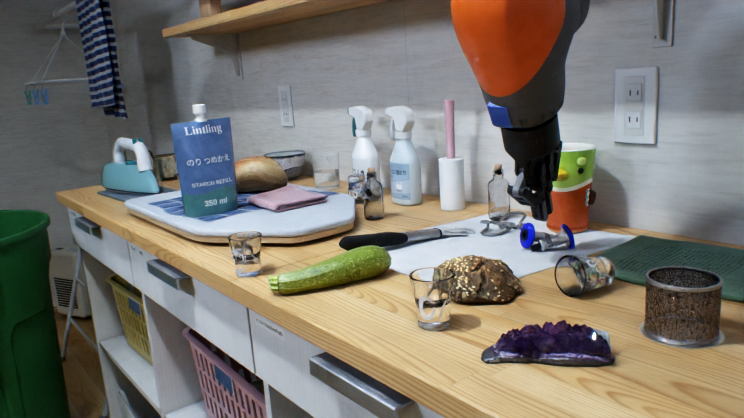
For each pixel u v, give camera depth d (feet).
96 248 5.423
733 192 2.928
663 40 3.044
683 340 1.977
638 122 3.208
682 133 3.067
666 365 1.868
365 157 4.585
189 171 3.846
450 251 3.172
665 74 3.080
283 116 6.092
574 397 1.730
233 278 2.998
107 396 6.567
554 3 2.232
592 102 3.427
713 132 2.950
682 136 3.070
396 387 2.016
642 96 3.171
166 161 6.202
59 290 10.415
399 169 4.265
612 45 3.273
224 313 3.301
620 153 3.350
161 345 4.816
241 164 4.501
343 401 2.461
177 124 3.811
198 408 4.965
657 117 3.152
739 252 2.783
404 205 4.323
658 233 3.223
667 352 1.948
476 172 4.218
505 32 2.225
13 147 10.406
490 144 4.072
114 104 7.329
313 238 3.493
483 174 4.170
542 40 2.267
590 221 3.554
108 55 7.158
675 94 3.059
